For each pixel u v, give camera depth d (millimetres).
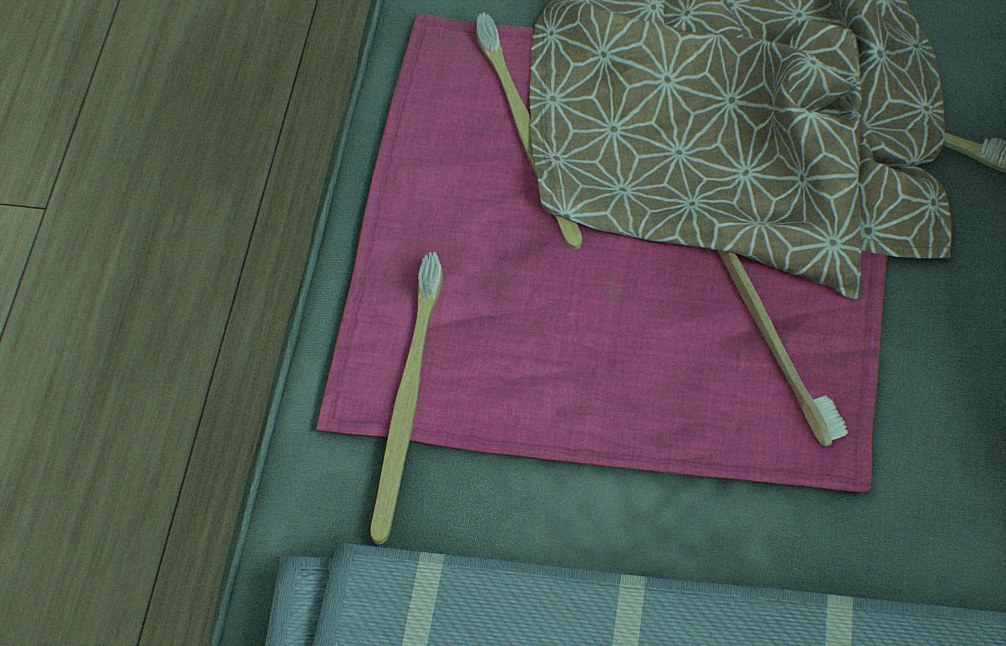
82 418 1606
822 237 1118
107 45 1825
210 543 1540
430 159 1195
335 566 1014
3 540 1547
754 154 1174
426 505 1072
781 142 1152
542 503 1071
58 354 1641
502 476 1081
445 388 1106
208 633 1498
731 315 1126
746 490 1073
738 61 1193
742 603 995
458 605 1000
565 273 1146
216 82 1796
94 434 1597
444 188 1182
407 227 1168
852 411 1089
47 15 1848
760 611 992
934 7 1255
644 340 1119
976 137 1195
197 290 1671
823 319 1123
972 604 1028
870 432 1081
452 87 1225
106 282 1679
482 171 1188
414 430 1092
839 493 1069
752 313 1121
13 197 1732
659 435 1085
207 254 1691
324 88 1788
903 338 1121
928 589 1034
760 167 1169
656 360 1111
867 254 1146
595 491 1075
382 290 1143
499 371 1111
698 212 1143
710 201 1152
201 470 1576
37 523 1554
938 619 986
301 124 1766
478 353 1118
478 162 1192
